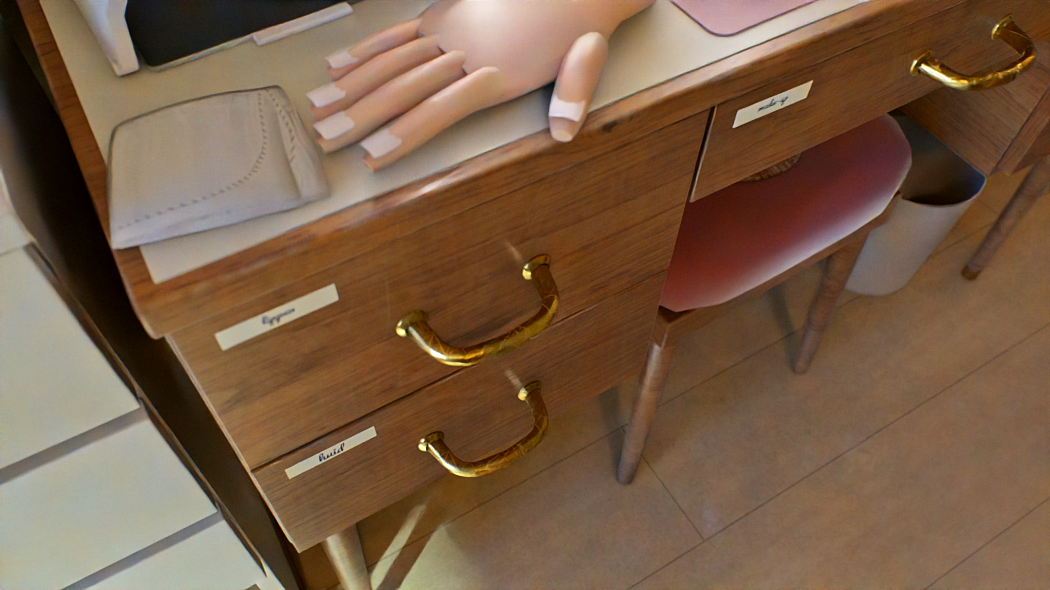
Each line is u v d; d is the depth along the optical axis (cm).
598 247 52.7
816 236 82.0
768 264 80.1
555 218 47.7
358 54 43.4
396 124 39.8
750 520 108.9
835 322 128.5
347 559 79.5
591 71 41.5
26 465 45.9
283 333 42.2
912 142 126.3
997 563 106.1
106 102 43.3
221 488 65.7
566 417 117.7
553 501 110.1
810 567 105.3
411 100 41.1
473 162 41.2
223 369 41.7
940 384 122.0
